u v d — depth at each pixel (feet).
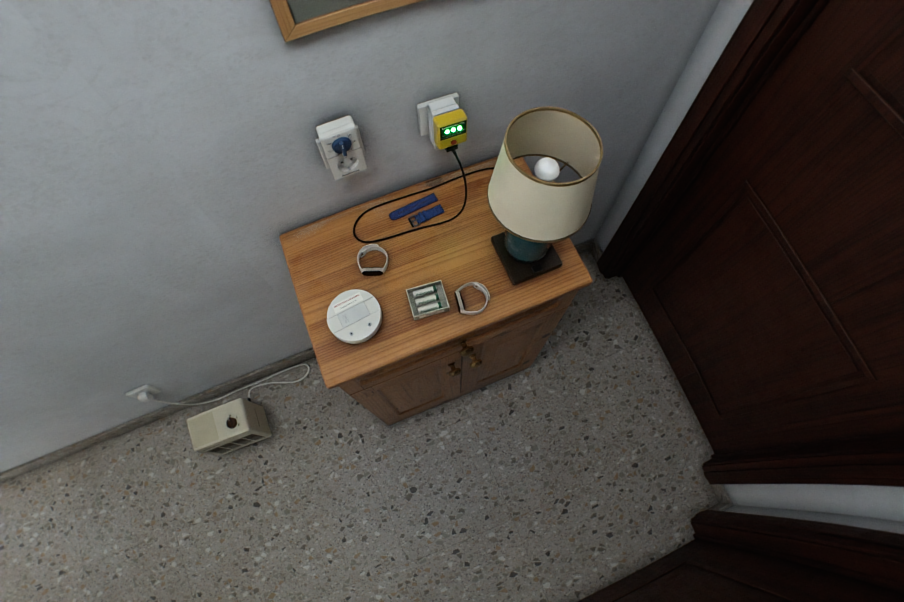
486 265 3.319
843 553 2.981
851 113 2.525
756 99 3.123
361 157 2.825
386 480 5.498
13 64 1.639
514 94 3.056
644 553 5.180
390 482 5.490
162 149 2.295
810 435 3.804
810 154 2.885
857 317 2.984
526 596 5.055
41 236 2.418
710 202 4.071
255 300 4.168
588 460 5.549
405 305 3.228
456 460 5.570
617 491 5.423
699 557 4.586
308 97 2.424
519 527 5.311
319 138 2.555
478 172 3.572
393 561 5.196
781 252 3.452
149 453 5.579
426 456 5.588
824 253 3.072
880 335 2.859
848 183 2.705
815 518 3.640
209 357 4.813
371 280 3.289
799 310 3.474
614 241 5.661
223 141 2.439
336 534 5.293
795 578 3.263
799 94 2.787
